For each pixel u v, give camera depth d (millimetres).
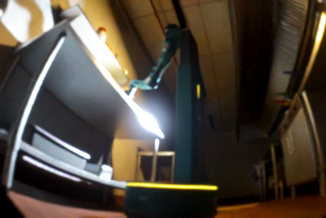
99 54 1960
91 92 1307
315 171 863
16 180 749
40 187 960
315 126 993
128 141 2566
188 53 1379
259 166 3720
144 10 3007
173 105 5213
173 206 663
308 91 1196
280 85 3280
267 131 5000
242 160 5966
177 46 1768
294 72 1523
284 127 1623
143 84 1591
